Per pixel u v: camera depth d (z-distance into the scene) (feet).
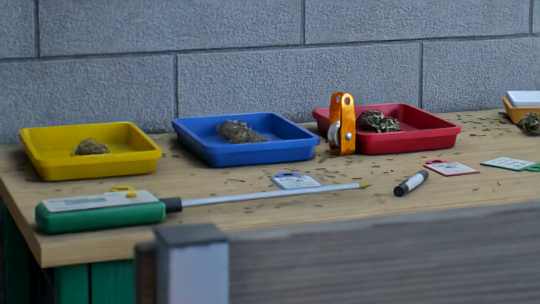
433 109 9.119
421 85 9.060
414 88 9.042
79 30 8.090
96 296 6.253
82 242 6.052
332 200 6.814
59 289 6.173
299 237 3.186
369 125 8.428
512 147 8.094
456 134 8.029
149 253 3.042
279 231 3.183
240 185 7.089
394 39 8.938
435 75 9.093
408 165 7.594
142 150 7.611
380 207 6.694
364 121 8.412
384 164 7.609
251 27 8.525
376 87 8.928
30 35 7.977
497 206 3.435
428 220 3.323
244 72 8.544
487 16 9.198
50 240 6.055
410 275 3.319
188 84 8.405
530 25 9.343
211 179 7.208
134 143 7.810
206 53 8.427
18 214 6.577
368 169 7.485
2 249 8.066
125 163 7.222
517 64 9.340
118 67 8.214
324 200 6.812
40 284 8.184
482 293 3.408
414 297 3.331
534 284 3.468
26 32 7.966
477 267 3.393
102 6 8.128
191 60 8.394
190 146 7.825
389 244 3.285
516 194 6.986
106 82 8.195
